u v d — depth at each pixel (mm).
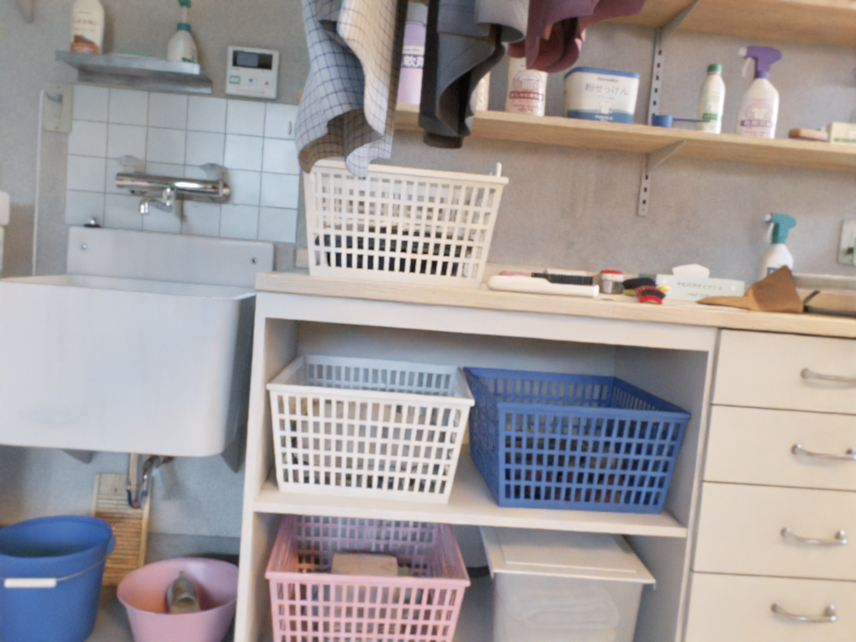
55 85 1774
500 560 1470
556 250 1885
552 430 1816
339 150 706
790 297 1443
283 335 1575
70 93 1778
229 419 1512
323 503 1368
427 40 727
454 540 1619
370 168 1355
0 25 1761
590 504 1445
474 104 579
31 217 1804
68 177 1800
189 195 1820
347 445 1521
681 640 1409
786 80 1879
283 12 1795
